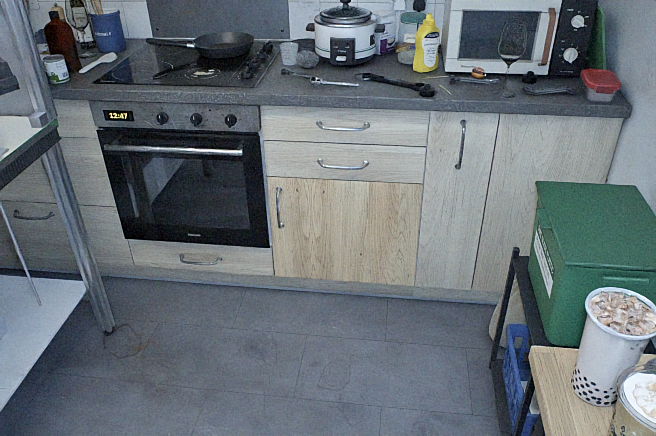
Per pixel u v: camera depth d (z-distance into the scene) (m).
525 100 1.690
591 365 0.739
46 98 1.652
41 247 2.328
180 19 2.294
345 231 2.074
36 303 1.961
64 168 1.774
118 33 2.172
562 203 1.431
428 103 1.719
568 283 1.274
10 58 1.615
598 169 1.803
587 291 1.275
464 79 1.809
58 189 1.794
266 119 1.865
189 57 2.097
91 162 2.055
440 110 1.726
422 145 1.841
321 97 1.755
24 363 1.725
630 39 1.684
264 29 2.272
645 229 1.326
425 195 1.944
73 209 1.837
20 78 1.647
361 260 2.139
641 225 1.340
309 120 1.846
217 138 1.904
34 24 2.390
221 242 2.154
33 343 1.797
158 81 1.879
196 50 2.172
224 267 2.252
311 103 1.771
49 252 2.338
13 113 1.725
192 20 2.290
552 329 1.376
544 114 1.689
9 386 1.649
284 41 2.271
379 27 1.954
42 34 2.290
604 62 1.750
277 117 1.855
